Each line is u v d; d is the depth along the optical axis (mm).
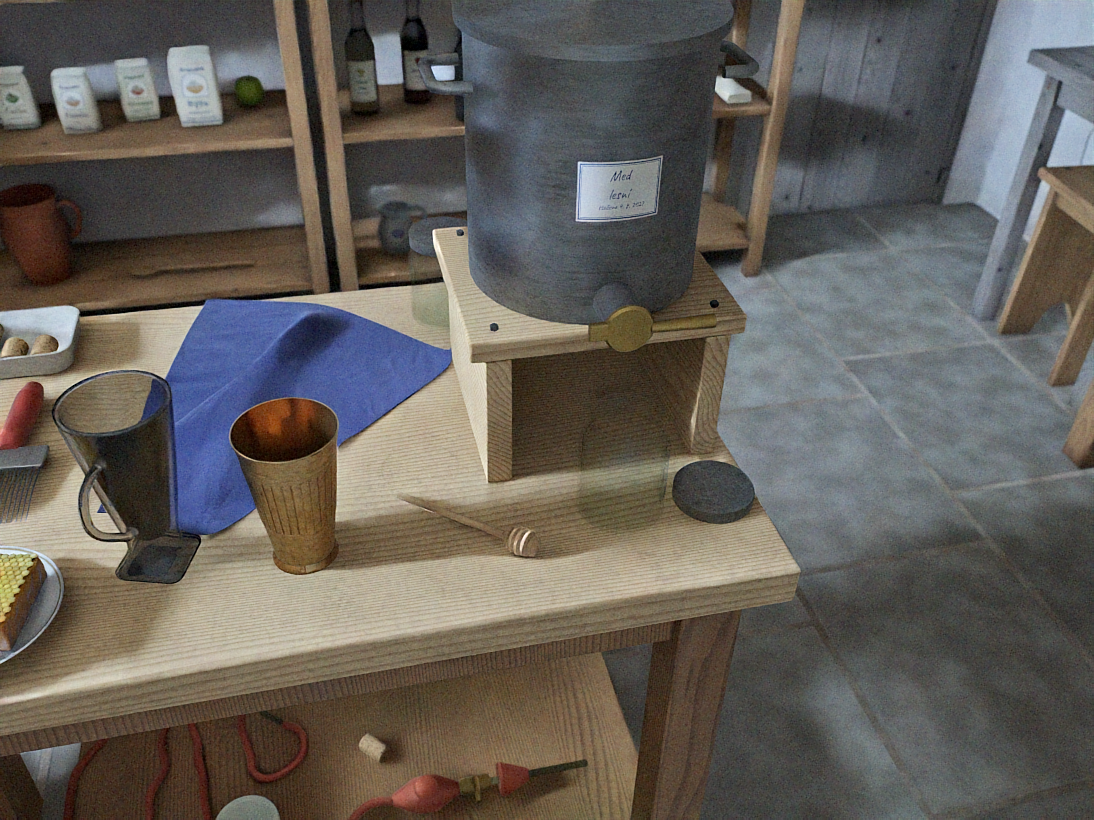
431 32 2574
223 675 761
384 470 939
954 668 1747
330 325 1131
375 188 2791
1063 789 1563
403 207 2654
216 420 973
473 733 1364
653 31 733
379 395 1033
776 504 2080
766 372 2470
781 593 860
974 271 2909
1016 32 2962
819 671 1736
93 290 2483
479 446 951
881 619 1834
